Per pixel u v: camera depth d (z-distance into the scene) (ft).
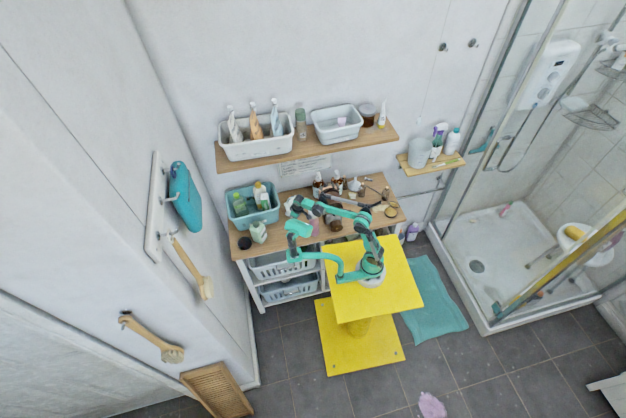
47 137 1.648
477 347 6.933
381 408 6.253
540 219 8.501
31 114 1.567
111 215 2.126
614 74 6.026
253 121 4.360
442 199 7.669
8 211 1.783
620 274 6.214
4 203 1.737
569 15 4.780
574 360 6.756
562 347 6.917
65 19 2.071
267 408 6.268
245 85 4.351
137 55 3.339
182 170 3.352
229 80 4.239
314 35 4.075
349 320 4.634
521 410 6.212
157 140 3.417
